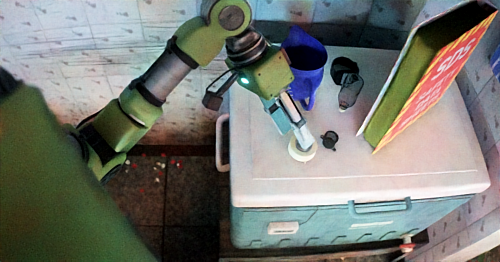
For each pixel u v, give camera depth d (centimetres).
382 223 87.4
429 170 72.2
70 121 135.8
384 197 70.7
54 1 85.8
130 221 21.8
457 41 50.0
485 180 71.7
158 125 140.7
